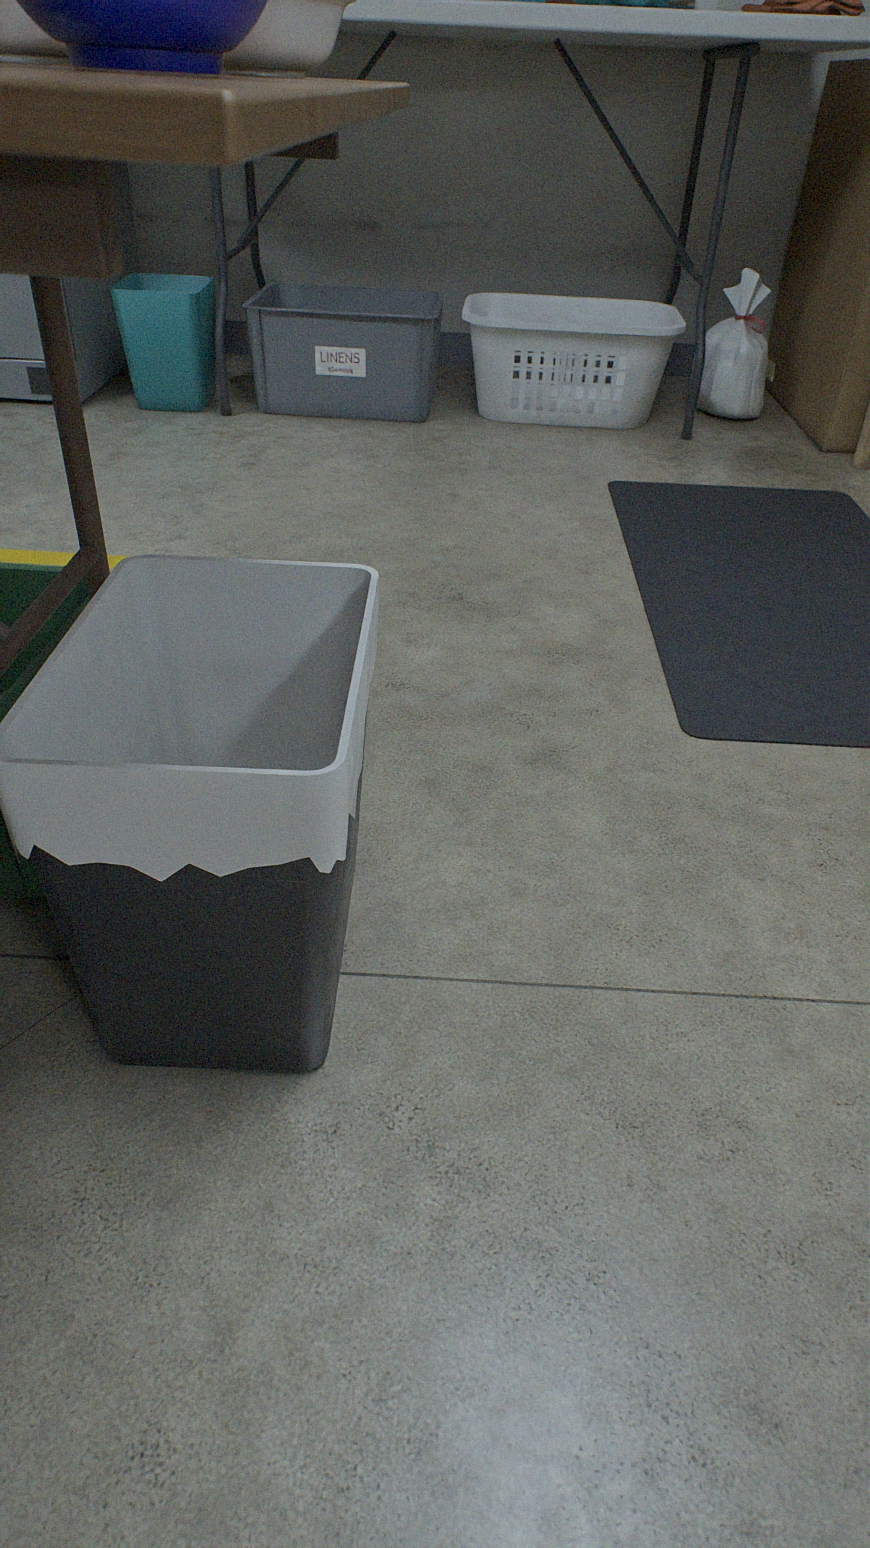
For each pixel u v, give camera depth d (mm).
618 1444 669
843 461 2504
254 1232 780
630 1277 762
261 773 680
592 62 2738
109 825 710
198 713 1065
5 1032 932
